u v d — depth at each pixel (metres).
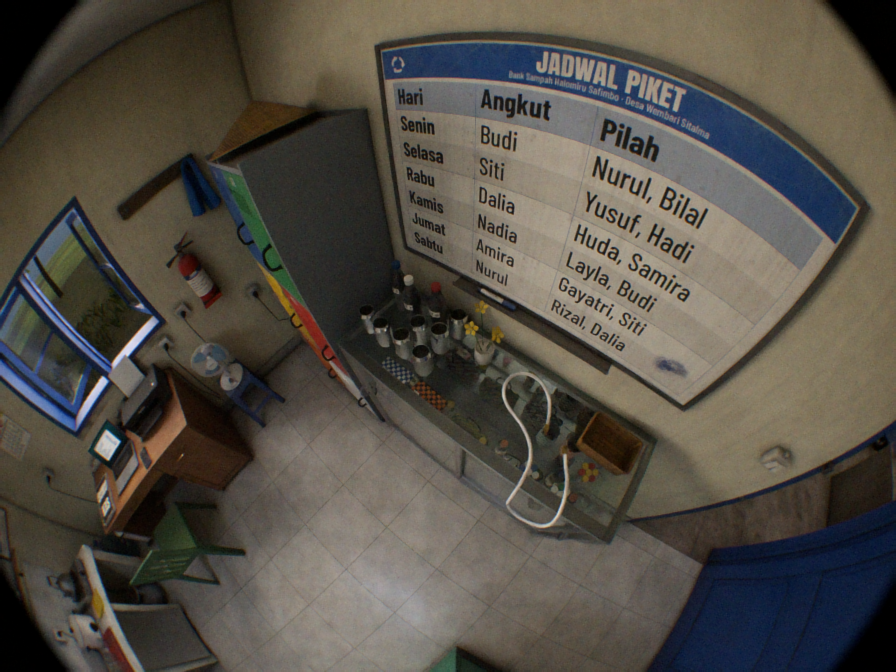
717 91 0.189
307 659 0.911
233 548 1.242
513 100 0.435
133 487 0.831
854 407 0.187
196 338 1.455
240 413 1.929
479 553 1.416
